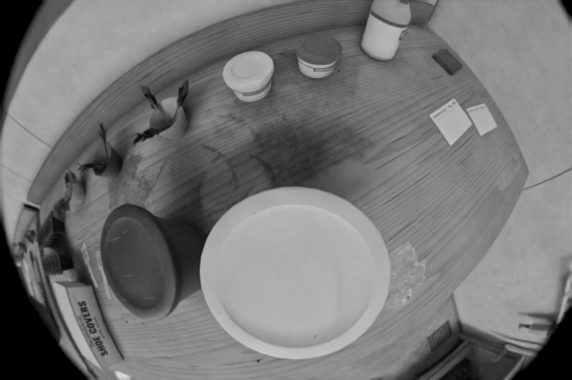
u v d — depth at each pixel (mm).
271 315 115
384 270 126
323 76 347
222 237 133
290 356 99
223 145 304
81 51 143
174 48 280
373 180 290
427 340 763
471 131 332
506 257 450
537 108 243
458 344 683
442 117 336
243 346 194
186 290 152
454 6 364
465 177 294
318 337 108
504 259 461
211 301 114
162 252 133
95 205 251
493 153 316
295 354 100
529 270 289
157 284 123
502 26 240
